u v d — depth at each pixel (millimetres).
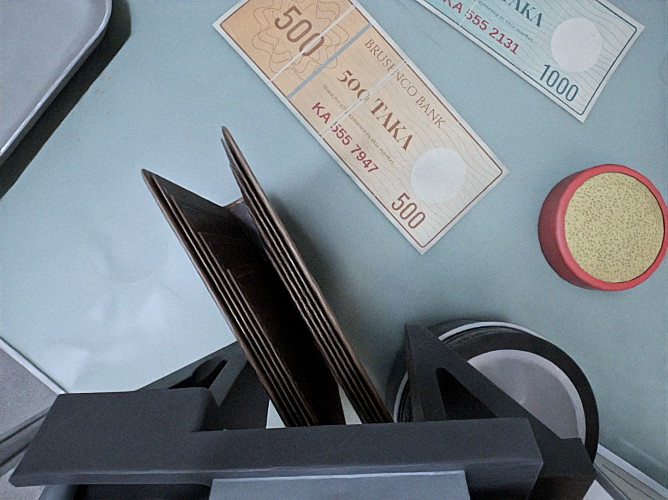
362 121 210
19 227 198
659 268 224
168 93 205
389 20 213
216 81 206
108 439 74
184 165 205
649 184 205
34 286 199
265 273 170
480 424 69
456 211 214
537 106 219
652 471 222
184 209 110
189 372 103
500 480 68
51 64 196
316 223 209
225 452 70
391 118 212
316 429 72
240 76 207
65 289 200
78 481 72
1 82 195
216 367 109
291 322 165
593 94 221
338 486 66
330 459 67
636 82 224
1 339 198
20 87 195
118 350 202
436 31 215
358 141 210
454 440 67
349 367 112
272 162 208
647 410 222
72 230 200
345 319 210
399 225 211
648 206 203
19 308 198
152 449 72
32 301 199
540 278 218
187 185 205
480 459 65
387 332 212
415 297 213
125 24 203
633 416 222
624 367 221
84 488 78
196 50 206
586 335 220
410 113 213
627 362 222
